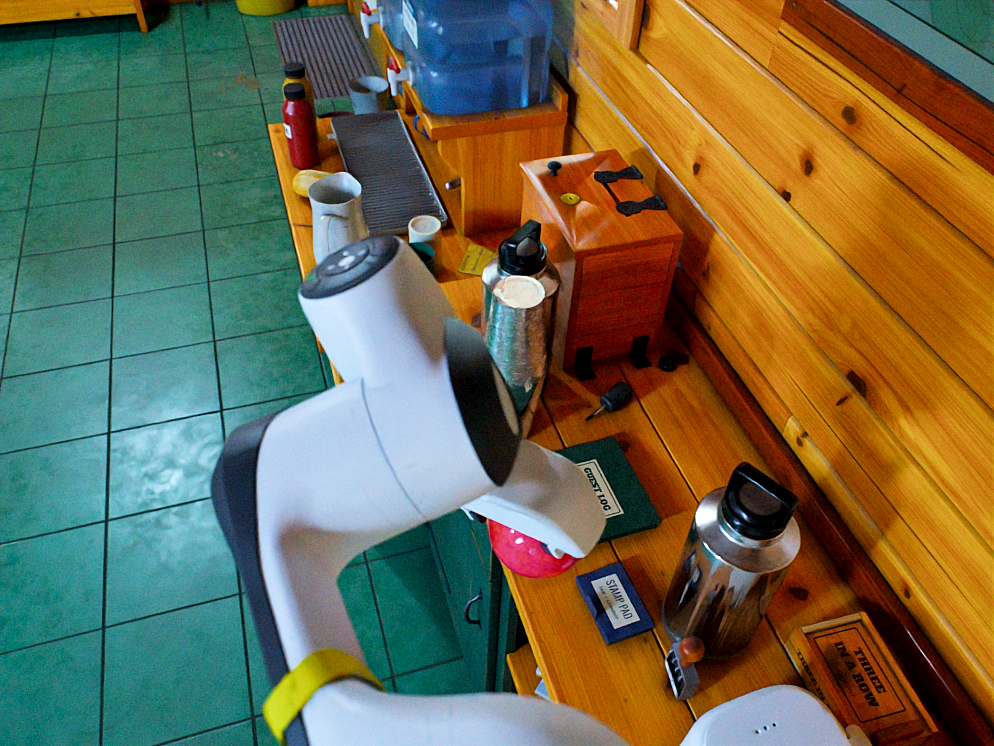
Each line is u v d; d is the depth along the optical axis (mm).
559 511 579
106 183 3220
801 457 1162
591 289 1234
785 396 1172
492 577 1277
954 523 902
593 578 1058
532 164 1324
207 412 2392
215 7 4477
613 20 1422
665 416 1284
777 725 800
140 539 2080
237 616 1940
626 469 1180
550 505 578
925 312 882
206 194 3190
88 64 3940
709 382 1341
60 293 2743
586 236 1188
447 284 1496
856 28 869
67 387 2442
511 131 1688
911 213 874
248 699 1801
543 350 1107
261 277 2841
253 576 421
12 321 2637
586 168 1321
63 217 3049
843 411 1051
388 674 1853
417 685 1837
